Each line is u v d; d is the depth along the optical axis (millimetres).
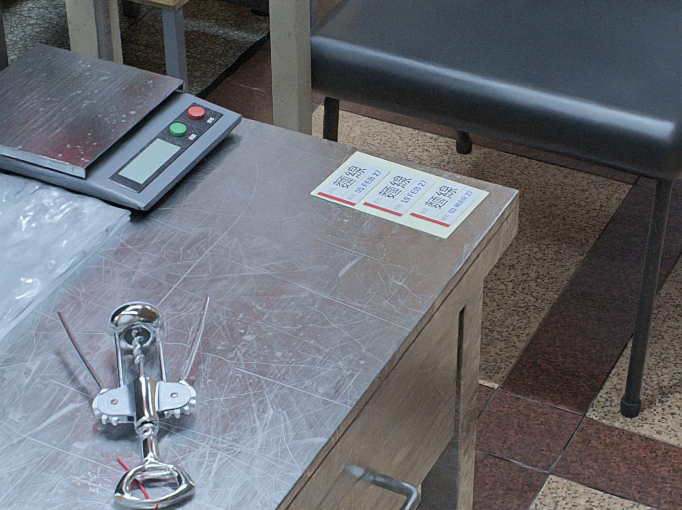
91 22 1814
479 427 2385
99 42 1800
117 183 1392
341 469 1207
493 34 2318
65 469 1148
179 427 1181
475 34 2318
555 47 2288
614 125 2155
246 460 1154
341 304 1292
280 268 1330
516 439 2364
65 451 1162
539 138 2210
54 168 1401
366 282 1314
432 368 1364
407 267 1329
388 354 1244
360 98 2313
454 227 1371
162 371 1198
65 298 1301
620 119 2154
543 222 2787
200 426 1182
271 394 1209
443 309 1318
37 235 1368
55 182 1406
